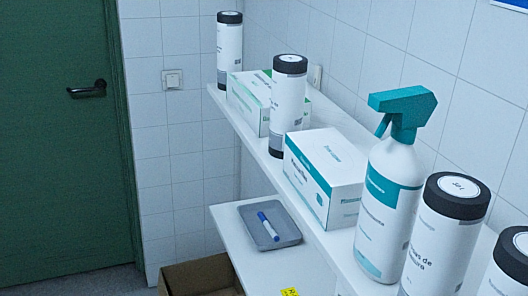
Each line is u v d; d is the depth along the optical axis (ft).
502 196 2.454
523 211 2.341
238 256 4.251
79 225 7.524
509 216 2.428
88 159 7.040
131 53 5.840
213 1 5.884
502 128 2.395
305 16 4.373
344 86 3.861
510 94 2.321
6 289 7.591
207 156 6.939
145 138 6.455
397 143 1.854
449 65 2.691
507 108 2.349
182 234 7.471
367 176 2.007
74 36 6.153
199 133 6.709
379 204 1.937
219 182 7.238
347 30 3.698
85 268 7.960
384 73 3.304
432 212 1.594
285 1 4.762
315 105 3.896
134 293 7.625
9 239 7.217
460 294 2.058
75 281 7.807
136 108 6.204
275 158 3.071
